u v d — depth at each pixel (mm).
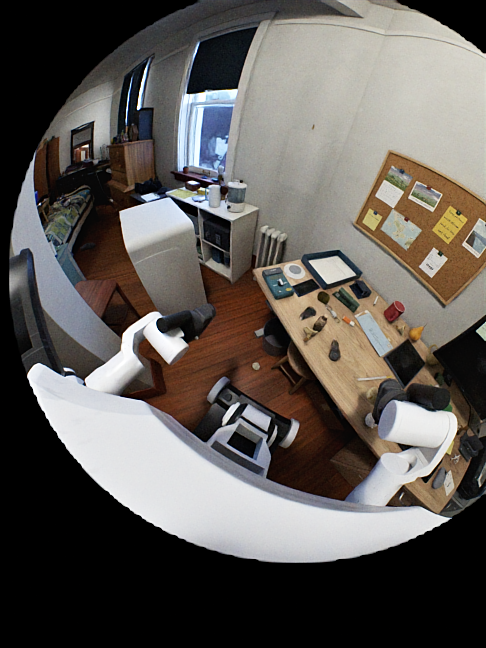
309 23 335
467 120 319
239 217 1193
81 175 1339
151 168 1364
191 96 981
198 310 441
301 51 541
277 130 986
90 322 322
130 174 1150
